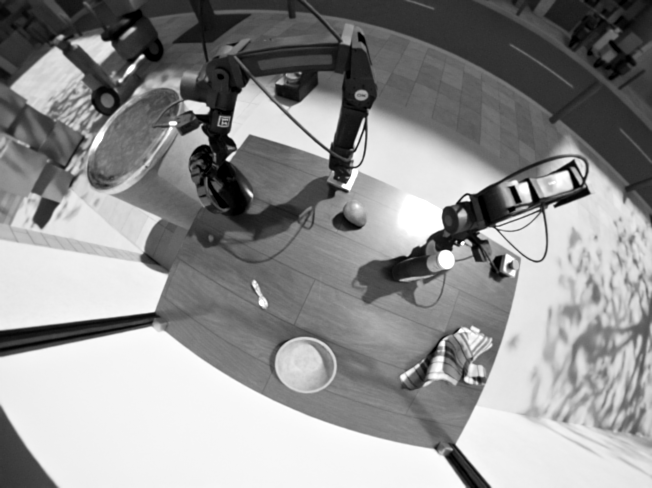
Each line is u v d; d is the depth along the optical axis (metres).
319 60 0.243
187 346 0.553
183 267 0.609
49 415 0.130
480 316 0.585
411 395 0.532
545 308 1.294
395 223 0.648
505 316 0.583
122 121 0.581
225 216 0.647
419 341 0.571
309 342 0.552
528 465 0.464
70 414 0.154
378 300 0.598
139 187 0.582
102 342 0.328
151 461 0.178
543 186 0.264
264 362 0.554
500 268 0.583
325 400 0.531
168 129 0.568
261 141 0.711
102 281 0.627
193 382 0.423
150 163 0.539
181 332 0.563
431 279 0.612
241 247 0.626
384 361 0.559
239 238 0.632
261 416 0.431
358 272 0.615
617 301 1.284
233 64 0.230
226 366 0.546
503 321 0.579
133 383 0.296
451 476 0.355
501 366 1.201
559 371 1.157
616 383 1.066
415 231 0.644
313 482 0.276
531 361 1.196
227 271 0.610
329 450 0.390
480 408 1.095
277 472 0.274
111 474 0.127
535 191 0.262
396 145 1.578
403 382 0.539
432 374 0.481
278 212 0.651
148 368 0.365
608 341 1.187
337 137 0.437
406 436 0.498
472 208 0.340
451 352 0.544
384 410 0.522
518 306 1.304
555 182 0.256
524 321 1.275
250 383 0.537
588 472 0.387
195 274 0.605
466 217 0.345
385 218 0.651
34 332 0.190
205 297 0.590
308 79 1.523
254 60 0.236
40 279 0.362
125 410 0.229
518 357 1.210
